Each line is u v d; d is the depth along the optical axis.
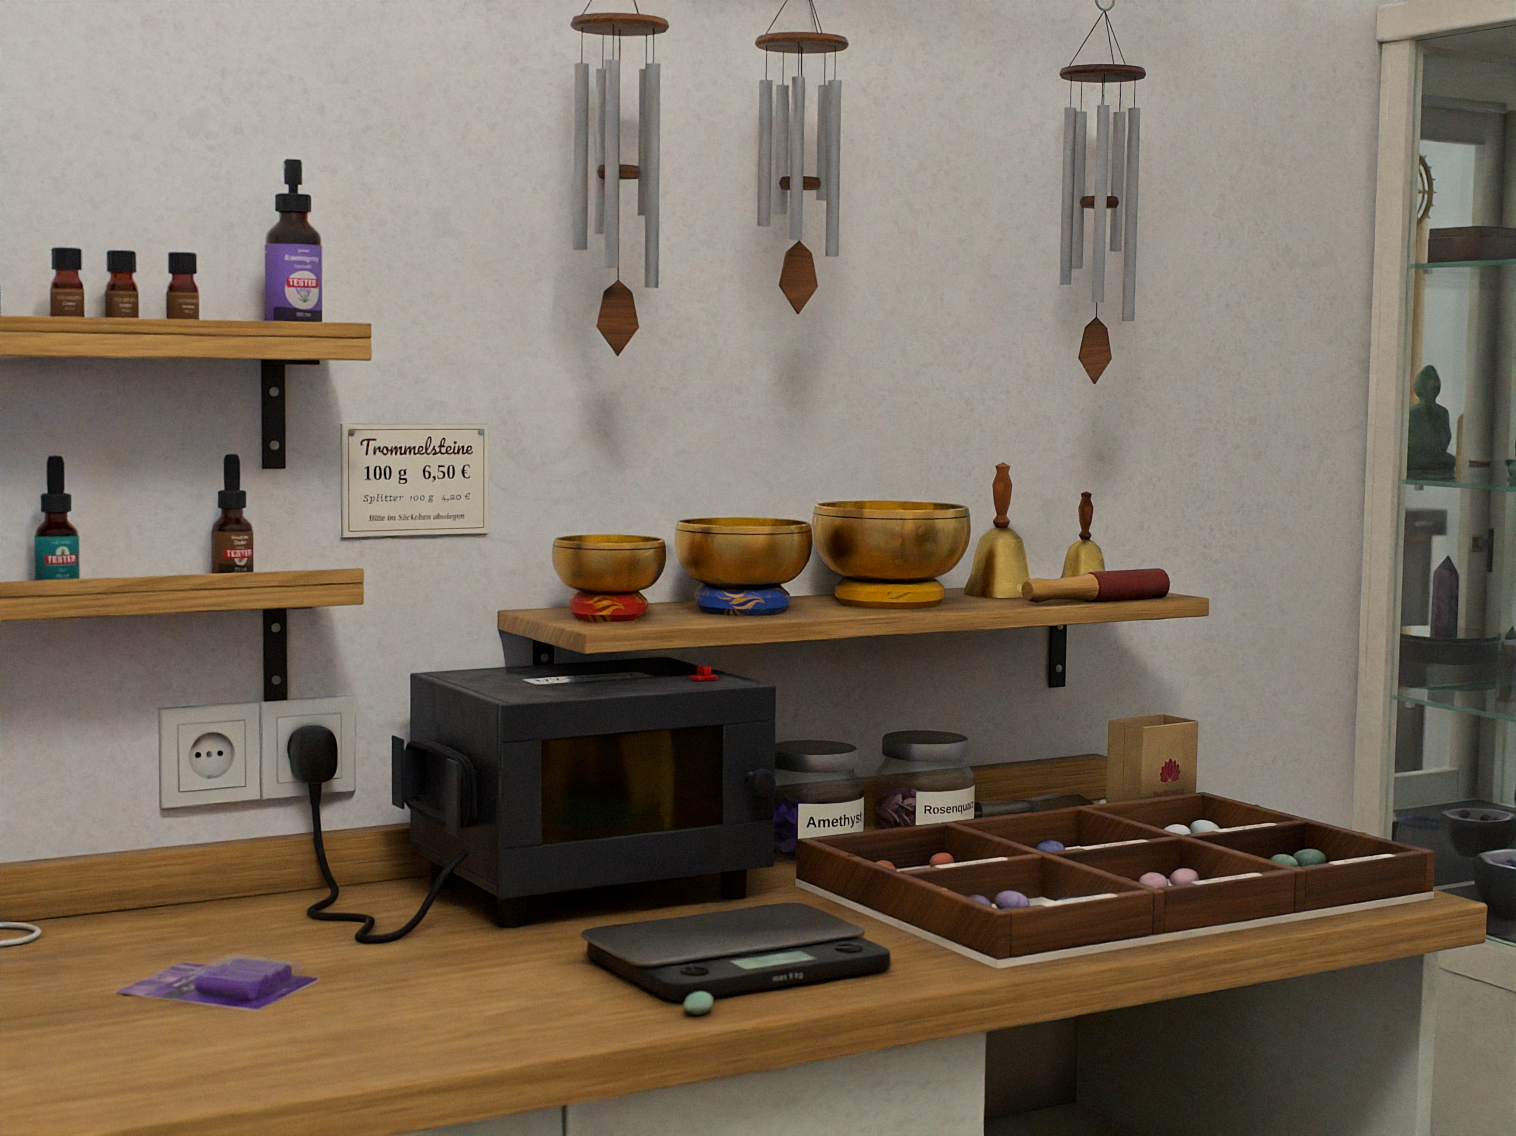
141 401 1.778
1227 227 2.350
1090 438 2.280
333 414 1.861
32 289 1.727
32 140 1.717
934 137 2.148
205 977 1.543
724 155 2.031
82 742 1.778
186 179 1.781
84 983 1.572
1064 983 1.634
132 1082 1.359
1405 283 2.416
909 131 2.132
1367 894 1.839
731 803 1.813
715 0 2.012
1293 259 2.402
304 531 1.857
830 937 1.646
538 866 1.727
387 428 1.881
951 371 2.183
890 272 2.136
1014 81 2.191
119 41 1.744
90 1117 1.295
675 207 2.010
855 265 2.114
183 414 1.796
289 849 1.847
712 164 2.025
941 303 2.169
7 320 1.604
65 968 1.610
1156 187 2.295
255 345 1.700
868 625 1.936
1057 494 2.264
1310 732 2.478
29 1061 1.397
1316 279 2.422
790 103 2.062
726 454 2.060
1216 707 2.402
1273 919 1.786
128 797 1.801
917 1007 1.566
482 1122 1.424
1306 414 2.432
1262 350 2.391
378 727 1.907
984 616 2.000
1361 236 2.451
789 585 2.108
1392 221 2.417
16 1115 1.297
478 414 1.929
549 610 1.956
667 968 1.572
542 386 1.958
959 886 1.797
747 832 1.823
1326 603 2.473
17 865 1.741
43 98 1.718
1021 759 2.271
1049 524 2.262
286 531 1.849
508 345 1.938
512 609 1.962
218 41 1.784
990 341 2.204
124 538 1.781
